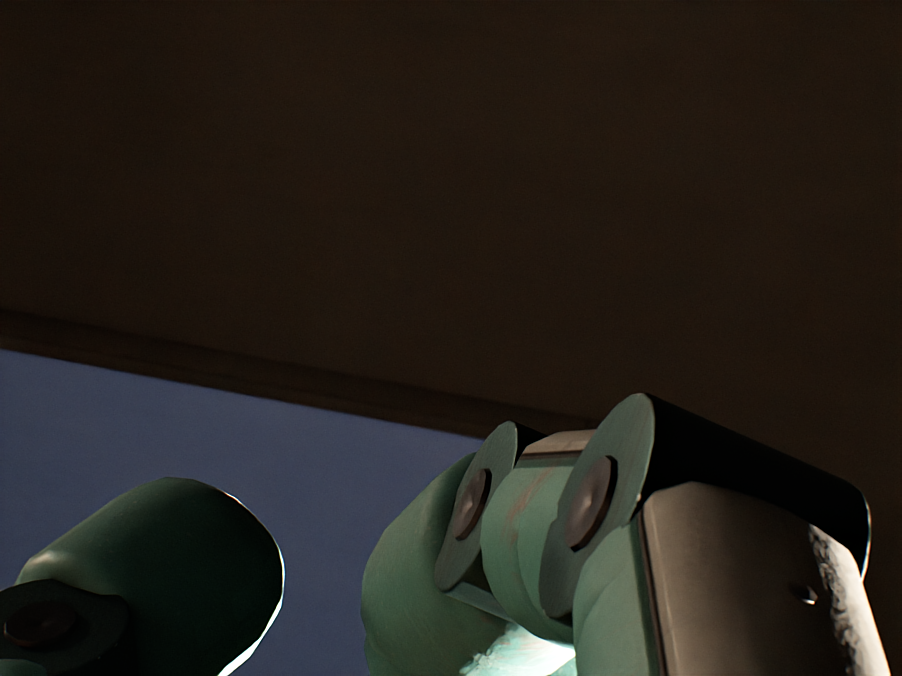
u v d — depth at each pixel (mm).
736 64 1674
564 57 1698
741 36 1663
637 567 149
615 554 153
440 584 197
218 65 1756
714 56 1674
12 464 1934
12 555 1982
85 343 1867
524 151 1741
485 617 199
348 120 1757
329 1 1712
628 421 163
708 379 1807
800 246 1735
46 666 202
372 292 1828
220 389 1851
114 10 1750
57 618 208
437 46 1713
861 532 160
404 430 1841
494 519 186
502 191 1761
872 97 1666
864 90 1665
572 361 1823
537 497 178
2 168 1838
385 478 1867
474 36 1703
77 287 1879
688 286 1770
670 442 157
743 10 1653
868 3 1633
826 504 161
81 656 203
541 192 1755
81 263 1867
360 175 1779
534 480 182
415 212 1785
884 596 1874
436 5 1697
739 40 1665
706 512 150
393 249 1805
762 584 144
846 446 1812
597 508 160
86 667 202
